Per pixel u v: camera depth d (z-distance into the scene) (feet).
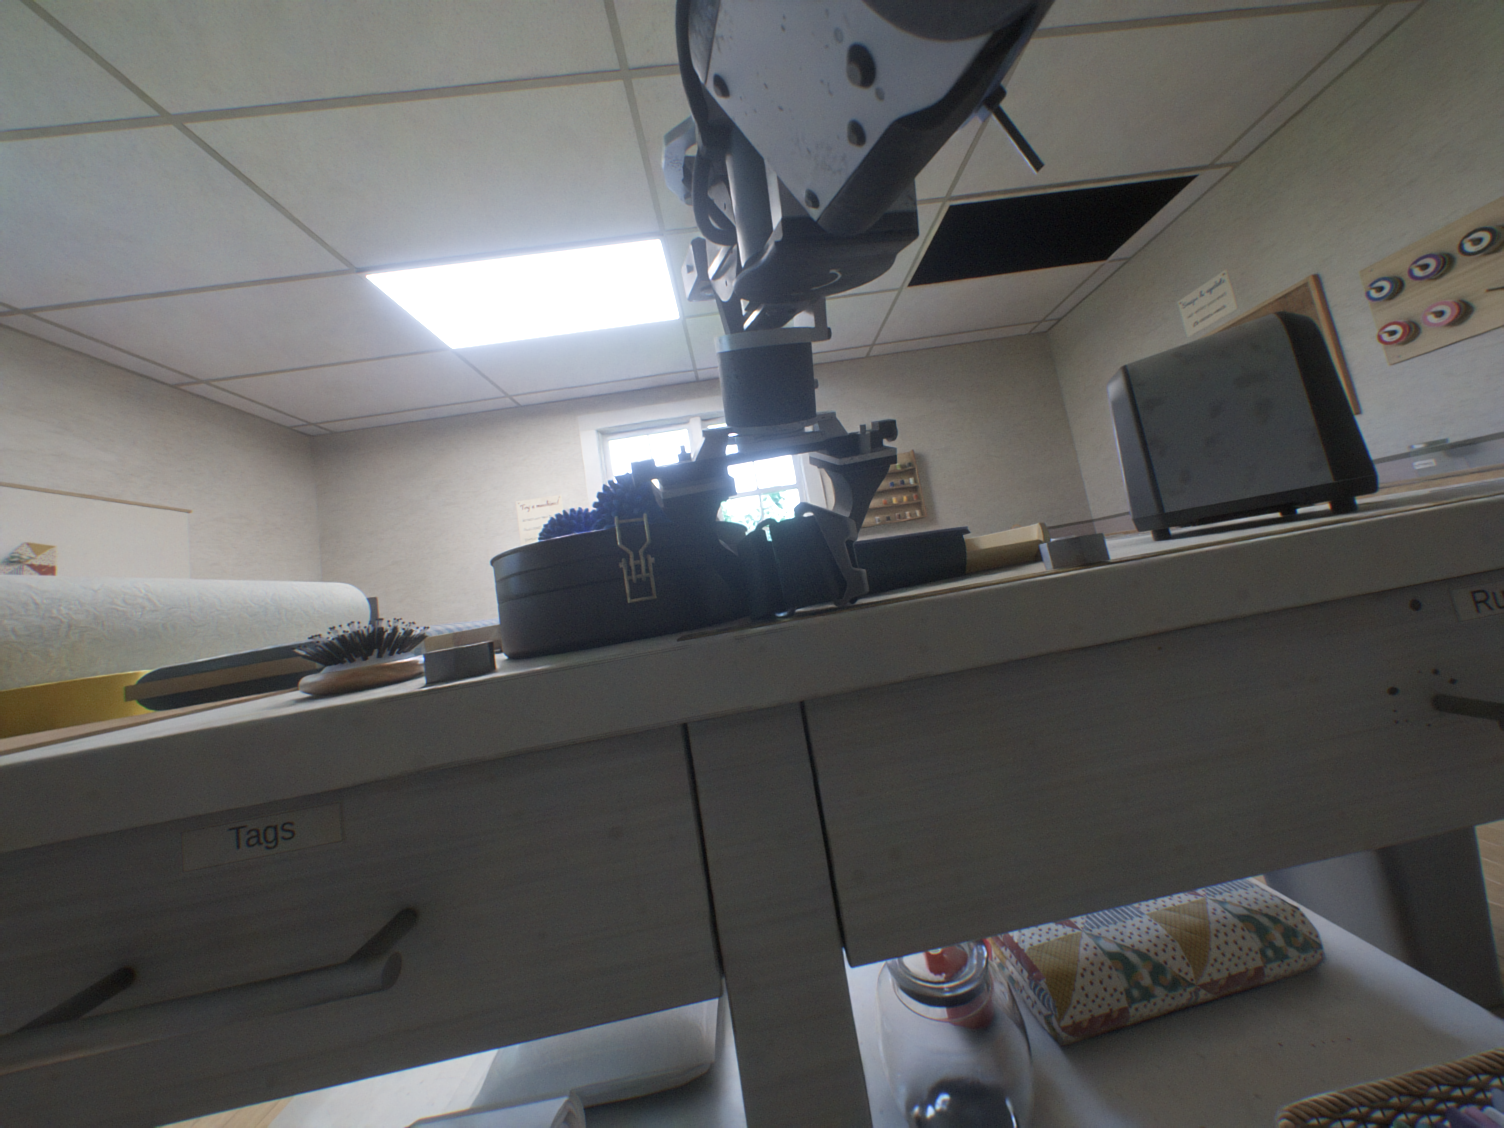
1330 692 0.874
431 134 4.721
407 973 0.752
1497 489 1.115
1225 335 1.370
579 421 10.735
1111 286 9.583
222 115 4.253
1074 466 11.241
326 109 4.343
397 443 10.544
